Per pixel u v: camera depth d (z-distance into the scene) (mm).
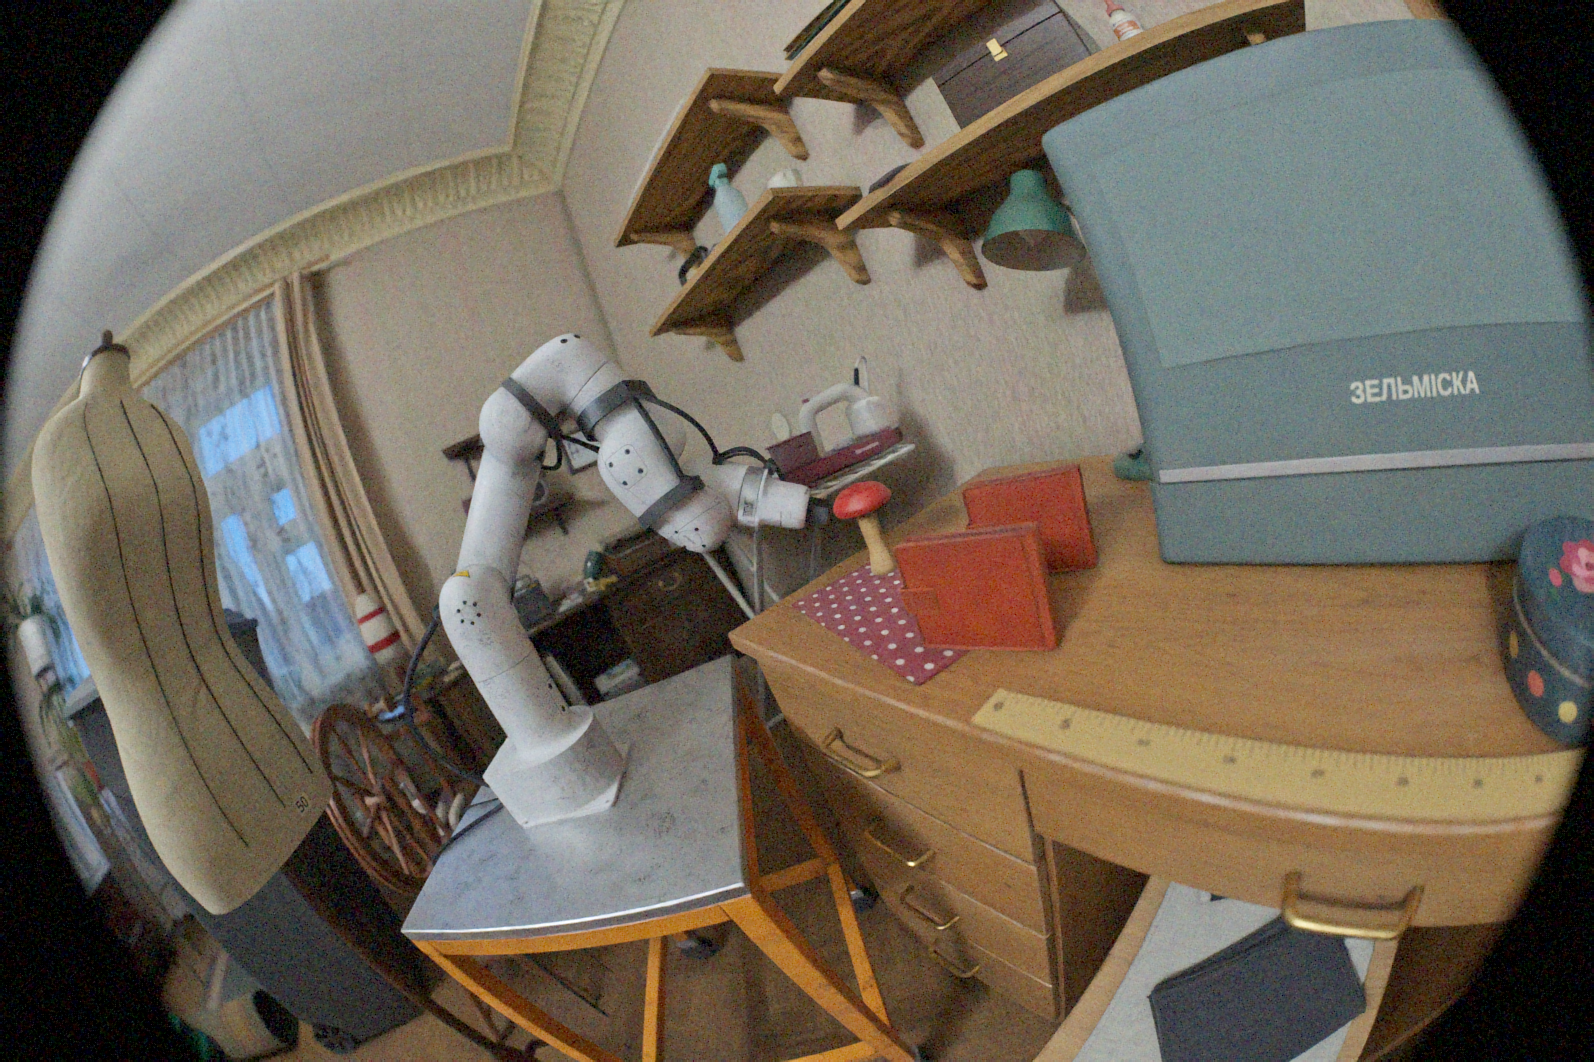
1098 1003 243
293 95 581
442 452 1681
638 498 500
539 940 292
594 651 2152
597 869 351
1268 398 235
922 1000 588
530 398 445
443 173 1563
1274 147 152
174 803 135
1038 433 797
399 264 1653
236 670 318
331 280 1452
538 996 704
